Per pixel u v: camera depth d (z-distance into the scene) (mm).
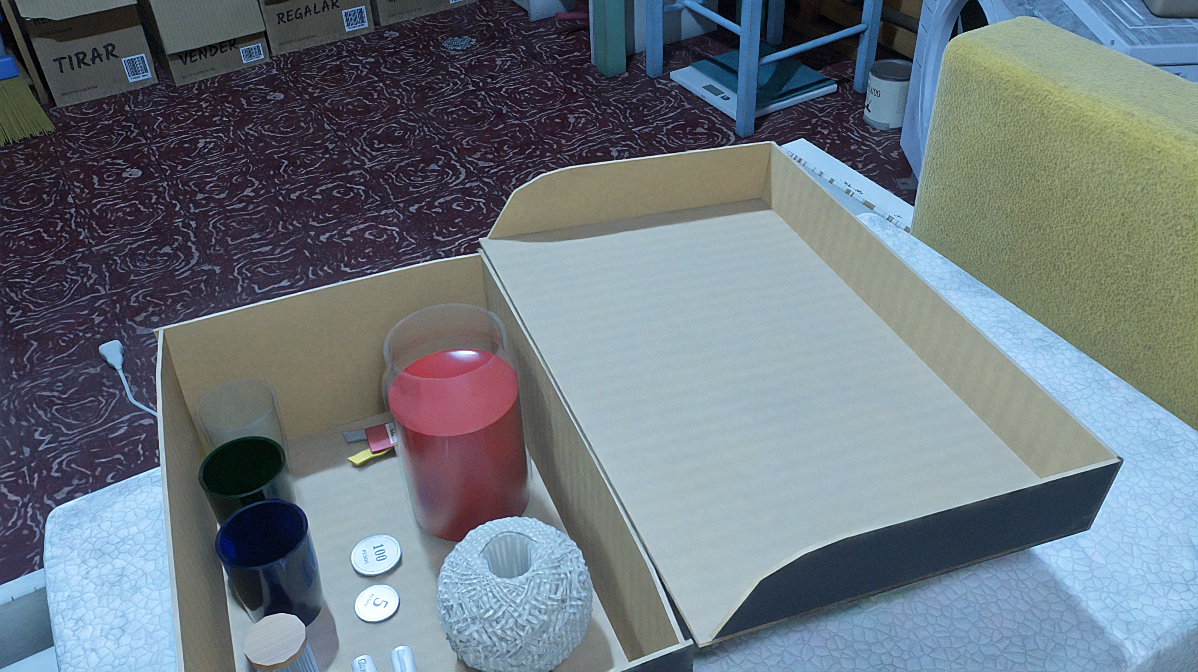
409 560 558
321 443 630
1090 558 546
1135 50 1395
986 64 792
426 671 504
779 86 2545
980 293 728
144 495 607
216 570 535
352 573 552
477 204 2225
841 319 562
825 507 447
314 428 636
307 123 2550
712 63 2662
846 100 2539
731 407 498
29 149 2499
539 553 479
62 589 555
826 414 497
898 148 2346
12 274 2084
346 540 570
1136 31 1422
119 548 577
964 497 457
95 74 2671
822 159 1195
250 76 2776
